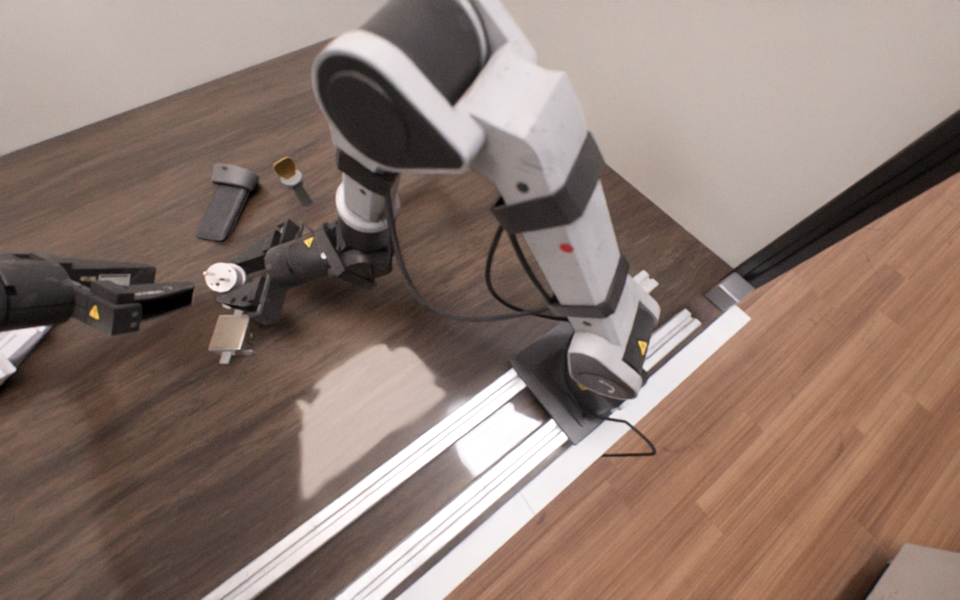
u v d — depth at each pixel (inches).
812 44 13.95
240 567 15.08
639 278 20.21
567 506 41.16
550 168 6.62
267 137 26.81
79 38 23.77
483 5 6.77
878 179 13.34
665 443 44.29
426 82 5.83
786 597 37.59
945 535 40.18
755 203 18.84
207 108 28.23
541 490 16.56
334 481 16.56
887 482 42.54
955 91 11.79
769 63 15.33
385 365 19.04
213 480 16.54
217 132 27.01
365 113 6.34
